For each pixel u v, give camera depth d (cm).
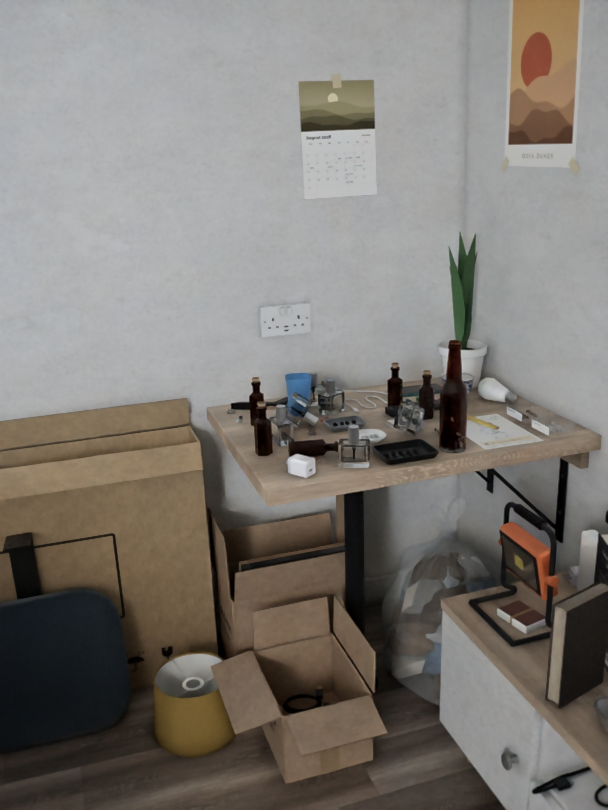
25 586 194.2
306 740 169.5
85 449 207.1
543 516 196.8
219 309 211.3
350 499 195.5
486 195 213.5
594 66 165.7
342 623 197.6
